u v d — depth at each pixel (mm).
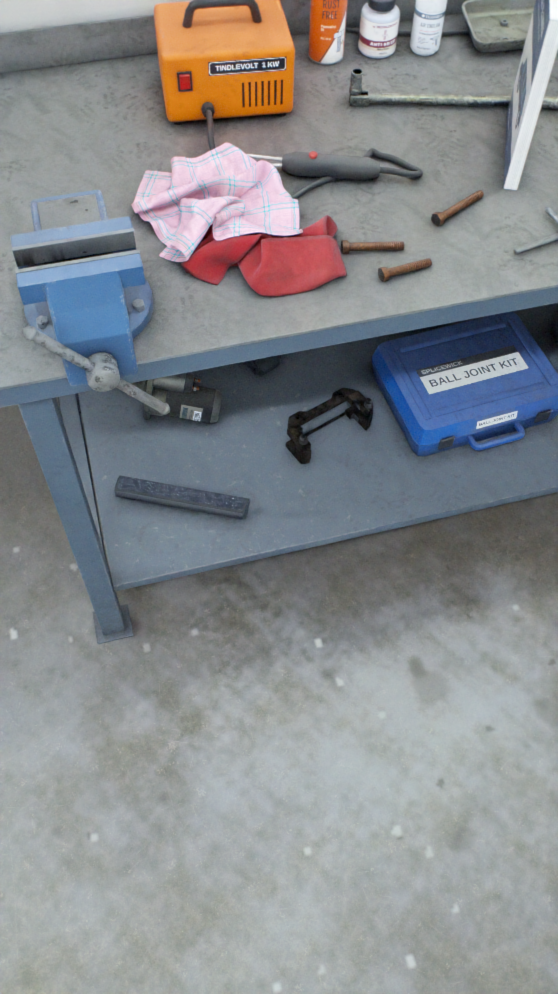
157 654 1909
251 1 1425
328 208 1396
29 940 1597
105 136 1491
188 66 1417
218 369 2116
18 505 2116
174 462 1961
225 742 1804
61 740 1801
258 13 1443
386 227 1373
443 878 1666
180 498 1856
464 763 1788
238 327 1249
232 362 1265
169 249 1333
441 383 1971
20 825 1708
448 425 1907
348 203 1404
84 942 1597
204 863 1674
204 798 1741
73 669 1887
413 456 1981
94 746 1795
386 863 1680
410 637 1941
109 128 1504
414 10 1698
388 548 2066
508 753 1801
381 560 2048
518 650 1928
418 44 1625
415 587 2010
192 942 1599
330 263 1285
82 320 1068
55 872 1661
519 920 1628
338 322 1257
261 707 1847
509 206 1406
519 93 1410
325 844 1697
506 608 1984
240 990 1558
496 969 1583
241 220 1300
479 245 1353
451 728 1828
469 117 1538
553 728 1832
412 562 2046
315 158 1410
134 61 1618
